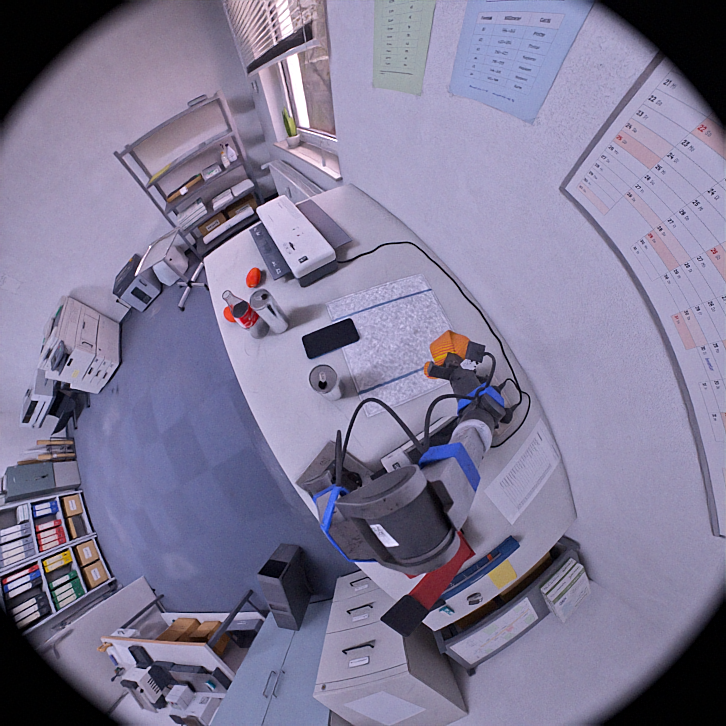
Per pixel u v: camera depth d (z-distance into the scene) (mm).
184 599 857
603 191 108
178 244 1687
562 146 115
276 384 587
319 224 676
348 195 775
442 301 637
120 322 1687
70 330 765
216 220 1668
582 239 204
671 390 106
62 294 688
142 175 697
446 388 576
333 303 636
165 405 1465
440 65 123
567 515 430
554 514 443
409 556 126
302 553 1174
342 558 1179
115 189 589
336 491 193
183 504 1241
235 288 669
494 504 486
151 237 1310
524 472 503
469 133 240
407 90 222
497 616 345
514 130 160
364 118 407
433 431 482
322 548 1203
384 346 602
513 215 329
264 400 577
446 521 147
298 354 606
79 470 1152
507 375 579
